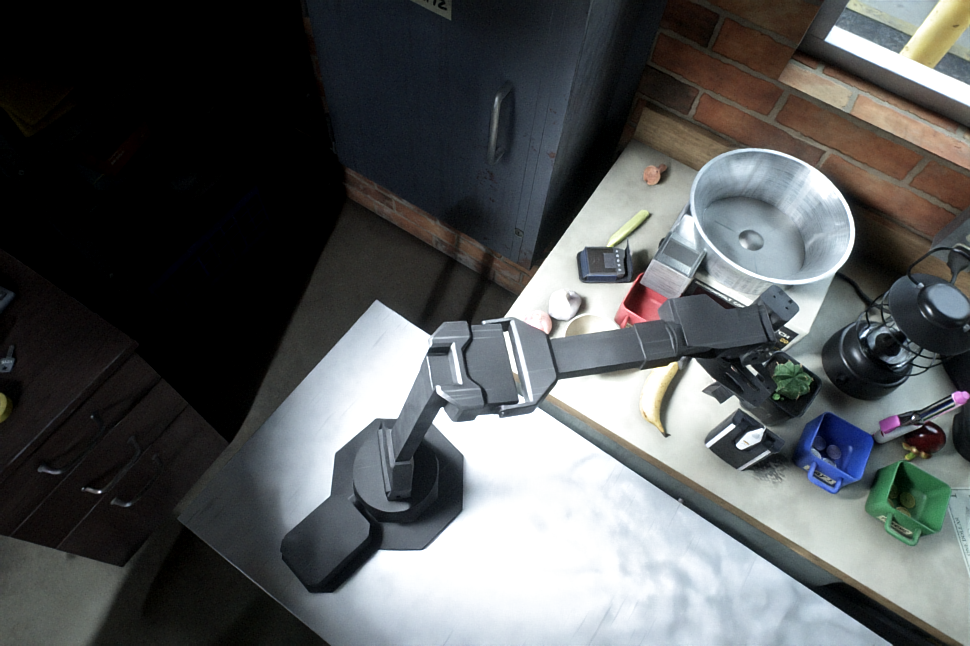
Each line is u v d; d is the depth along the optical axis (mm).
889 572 1009
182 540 1798
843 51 1121
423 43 1139
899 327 967
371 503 924
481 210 1441
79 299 2033
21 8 1417
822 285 1091
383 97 1322
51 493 1316
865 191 1193
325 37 1277
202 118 1747
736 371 840
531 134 1165
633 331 702
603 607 961
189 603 1729
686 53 1179
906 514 1045
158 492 1685
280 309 2135
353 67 1301
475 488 1026
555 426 1081
